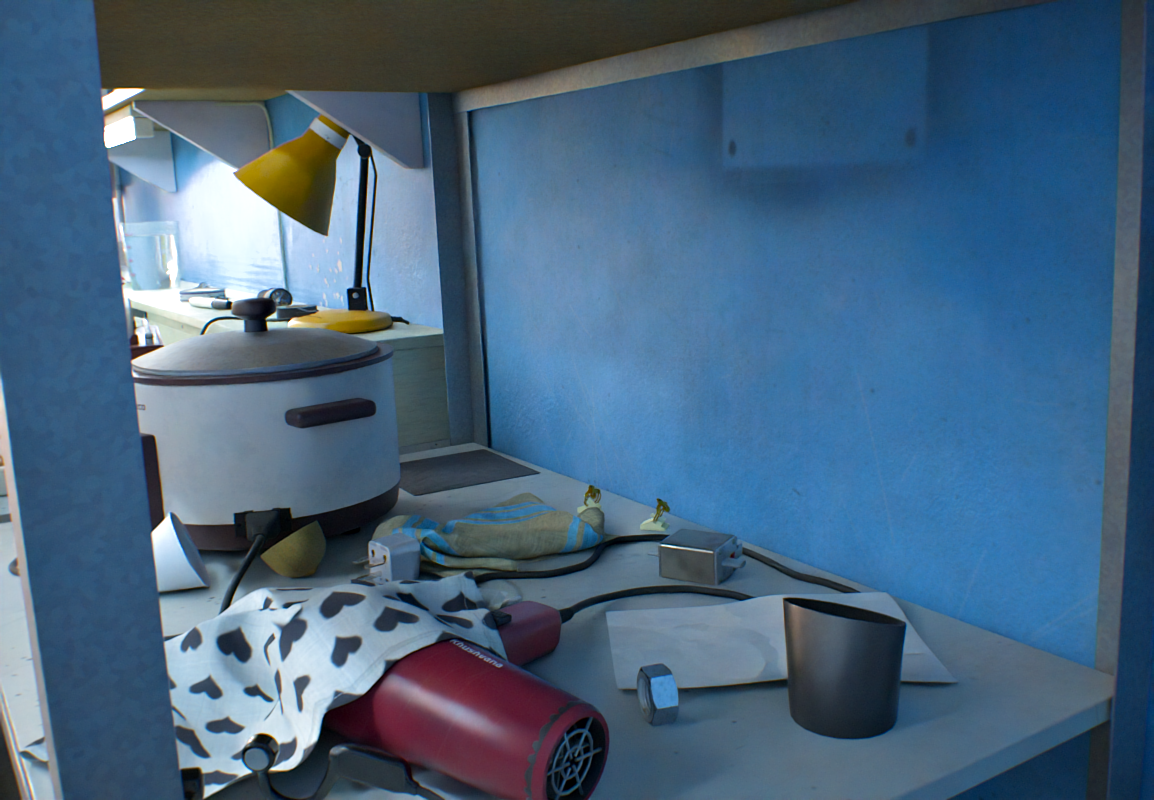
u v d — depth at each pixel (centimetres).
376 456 102.0
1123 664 65.3
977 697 66.7
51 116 31.3
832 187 84.7
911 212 78.6
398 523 97.7
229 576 94.1
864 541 86.8
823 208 85.7
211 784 58.8
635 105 104.5
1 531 110.4
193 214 251.4
